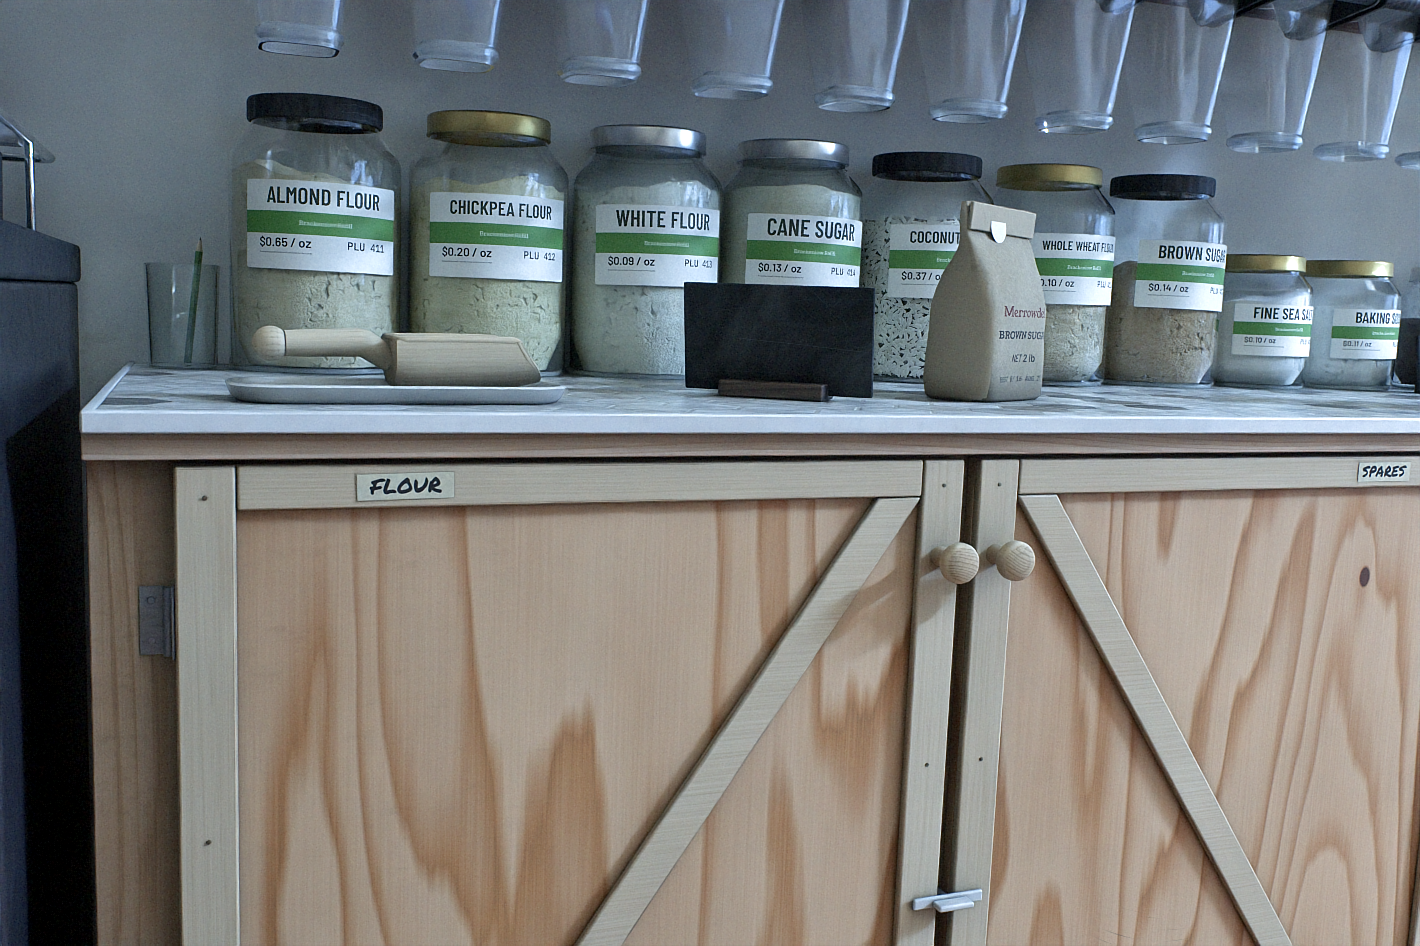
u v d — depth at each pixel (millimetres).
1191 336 1529
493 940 913
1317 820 1194
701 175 1377
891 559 991
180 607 800
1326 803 1195
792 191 1322
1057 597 1053
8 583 760
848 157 1382
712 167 1455
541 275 1242
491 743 893
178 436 783
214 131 1264
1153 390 1465
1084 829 1095
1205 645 1117
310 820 855
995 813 1059
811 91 1487
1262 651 1142
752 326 1093
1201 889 1153
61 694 1037
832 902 1012
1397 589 1192
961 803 1035
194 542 798
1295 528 1137
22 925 801
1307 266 1682
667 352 1299
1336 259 1807
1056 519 1033
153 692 820
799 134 1488
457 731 883
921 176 1515
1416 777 1235
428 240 1230
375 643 855
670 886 959
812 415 926
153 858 833
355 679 853
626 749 931
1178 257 1509
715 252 1319
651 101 1420
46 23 1200
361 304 1188
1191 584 1102
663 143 1278
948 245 1390
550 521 888
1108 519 1061
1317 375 1672
